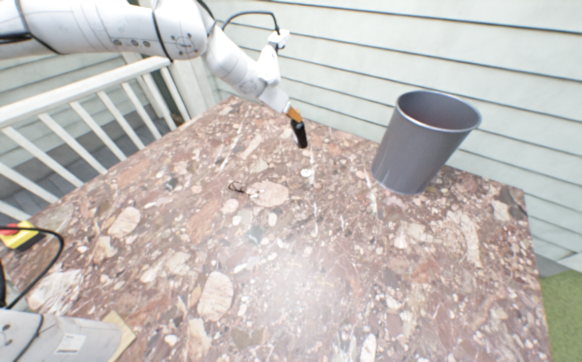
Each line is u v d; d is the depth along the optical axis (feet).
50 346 1.198
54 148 6.057
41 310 1.868
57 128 3.382
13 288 3.767
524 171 3.129
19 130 5.372
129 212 2.554
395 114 2.258
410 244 2.248
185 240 2.303
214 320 1.806
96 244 2.281
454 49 2.642
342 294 1.932
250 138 3.521
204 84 5.378
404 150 2.269
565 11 2.033
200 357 1.643
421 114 2.635
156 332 1.753
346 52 3.378
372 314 1.825
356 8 2.902
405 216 2.481
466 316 1.808
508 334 1.722
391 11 2.722
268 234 2.342
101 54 6.085
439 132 1.950
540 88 2.471
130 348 1.684
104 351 1.541
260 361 1.624
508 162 3.131
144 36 0.928
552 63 2.287
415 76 3.063
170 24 0.905
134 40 0.935
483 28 2.411
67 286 1.999
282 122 3.833
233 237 2.321
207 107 5.749
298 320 1.800
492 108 2.842
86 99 6.197
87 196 2.726
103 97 3.718
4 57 0.906
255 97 1.565
